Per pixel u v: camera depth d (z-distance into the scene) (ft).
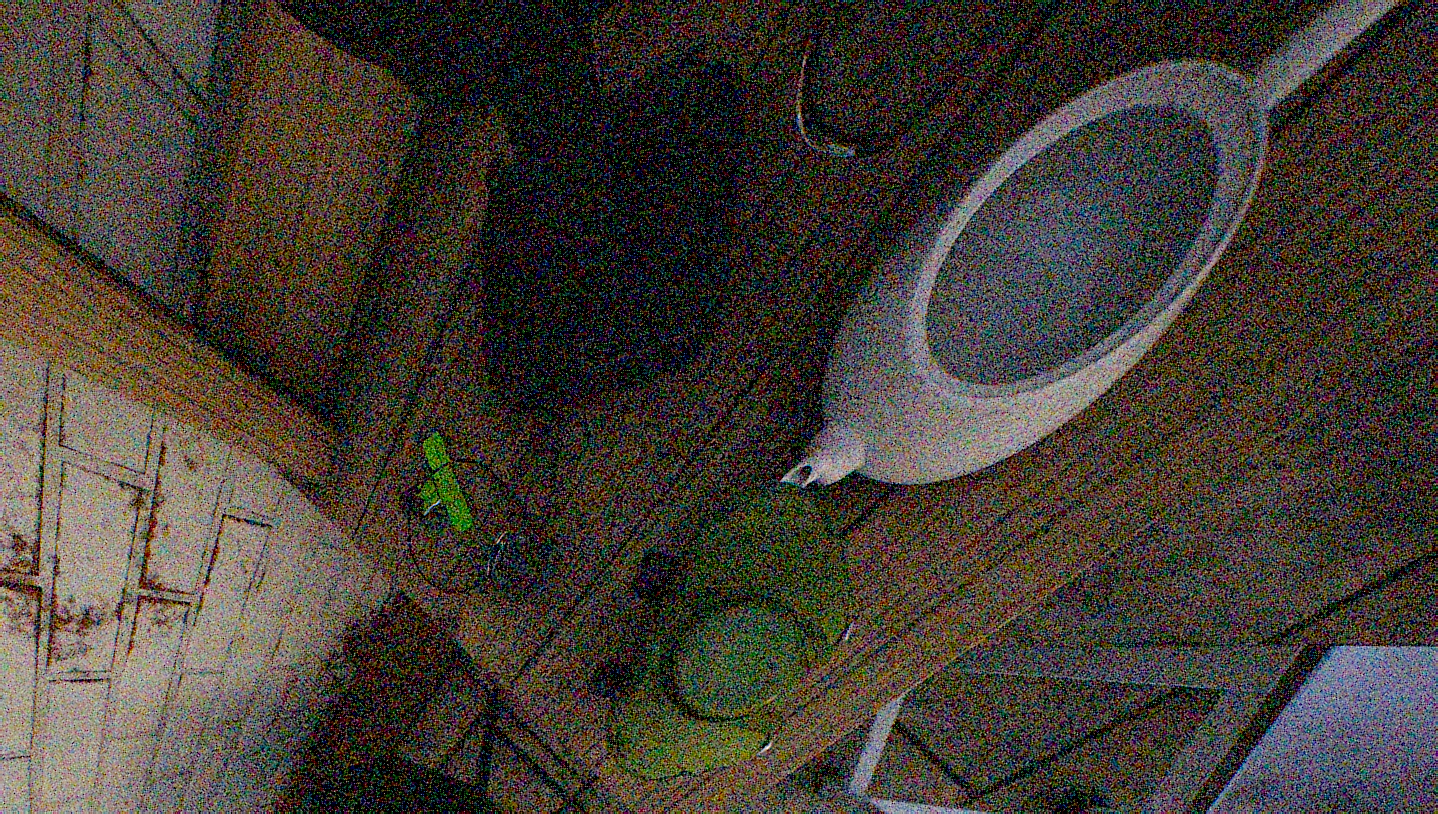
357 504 1.364
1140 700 2.619
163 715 2.024
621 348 0.892
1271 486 2.206
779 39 0.755
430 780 2.685
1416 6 0.552
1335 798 0.950
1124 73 0.511
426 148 1.003
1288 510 2.208
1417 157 0.579
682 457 1.001
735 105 0.729
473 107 0.465
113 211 0.891
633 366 0.912
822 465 0.738
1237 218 0.515
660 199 0.800
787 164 0.798
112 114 0.811
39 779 1.778
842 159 0.771
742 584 0.609
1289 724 0.943
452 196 1.013
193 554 1.554
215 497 1.465
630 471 1.049
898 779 3.230
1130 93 0.518
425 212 1.044
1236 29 0.599
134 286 0.867
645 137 0.752
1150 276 0.649
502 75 0.461
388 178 1.018
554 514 1.147
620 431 1.031
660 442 1.008
